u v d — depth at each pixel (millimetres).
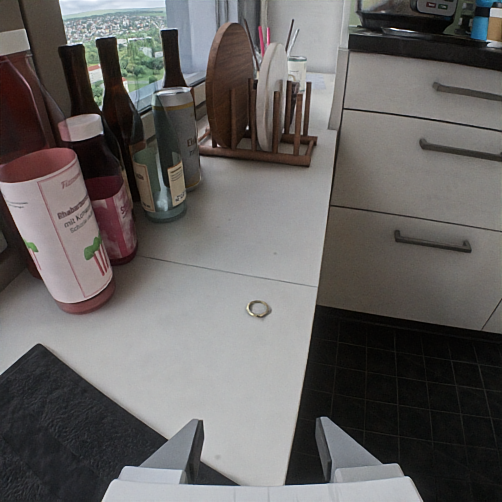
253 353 278
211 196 492
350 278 993
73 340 287
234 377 260
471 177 712
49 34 335
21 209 232
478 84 593
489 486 698
